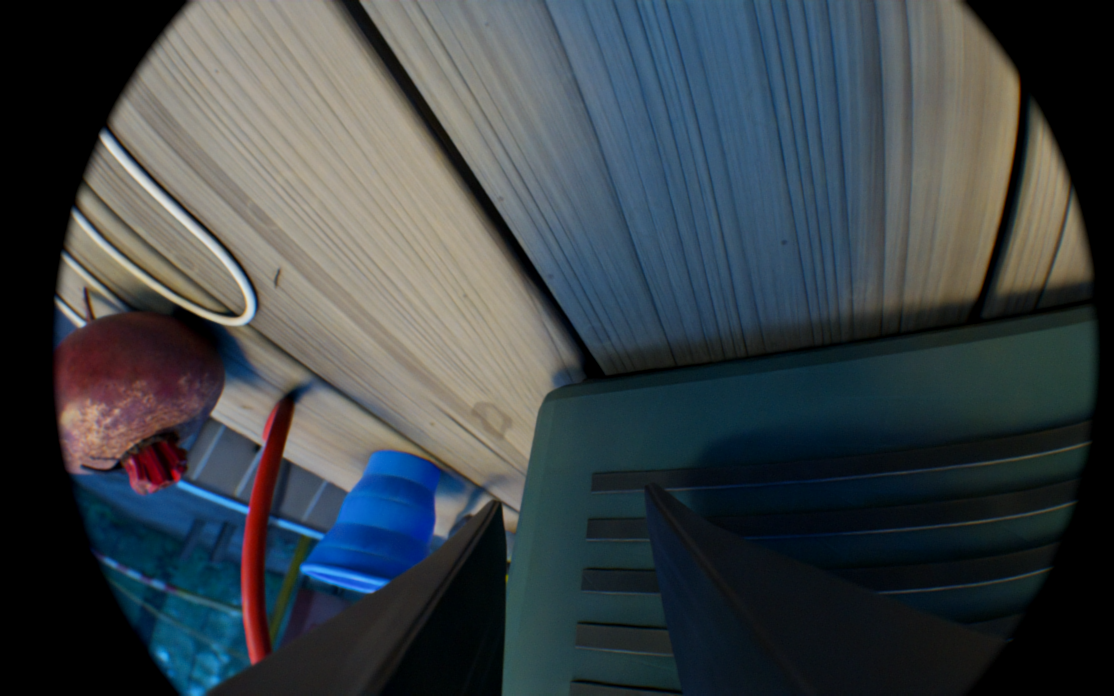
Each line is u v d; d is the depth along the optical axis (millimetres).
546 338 170
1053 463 90
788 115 95
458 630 65
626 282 142
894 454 108
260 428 284
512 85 97
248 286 161
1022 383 103
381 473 271
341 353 196
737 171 108
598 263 137
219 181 125
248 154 117
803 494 113
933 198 105
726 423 134
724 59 88
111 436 147
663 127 102
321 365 207
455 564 70
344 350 194
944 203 105
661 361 174
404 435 269
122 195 131
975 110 86
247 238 144
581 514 135
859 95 89
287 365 211
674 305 148
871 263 124
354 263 149
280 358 207
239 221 138
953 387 111
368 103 103
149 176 124
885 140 96
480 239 135
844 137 97
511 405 216
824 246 122
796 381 132
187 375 169
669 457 135
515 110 102
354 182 123
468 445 261
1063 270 113
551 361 182
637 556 121
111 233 147
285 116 107
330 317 175
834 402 124
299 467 2642
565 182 116
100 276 170
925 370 117
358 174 120
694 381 147
